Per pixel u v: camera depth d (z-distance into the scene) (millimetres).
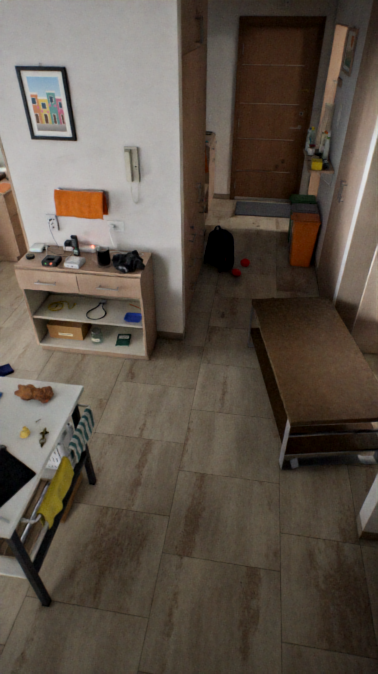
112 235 3002
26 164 2779
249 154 5681
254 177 5855
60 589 1994
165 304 3301
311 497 2372
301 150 5548
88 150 2661
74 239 2902
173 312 3336
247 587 2002
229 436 2709
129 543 2166
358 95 3172
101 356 3331
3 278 4291
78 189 2830
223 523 2251
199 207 3776
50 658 1782
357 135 3083
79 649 1807
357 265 3071
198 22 2839
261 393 3013
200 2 2845
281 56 4962
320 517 2279
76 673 1742
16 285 4183
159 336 3508
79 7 2214
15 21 2296
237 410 2885
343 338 2815
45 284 2870
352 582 2020
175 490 2405
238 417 2836
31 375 3157
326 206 4125
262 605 1942
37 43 2344
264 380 2890
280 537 2192
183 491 2400
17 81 2479
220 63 5098
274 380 2890
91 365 3247
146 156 2629
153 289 3203
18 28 2314
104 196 2802
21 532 1888
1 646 1815
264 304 3138
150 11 2178
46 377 3140
